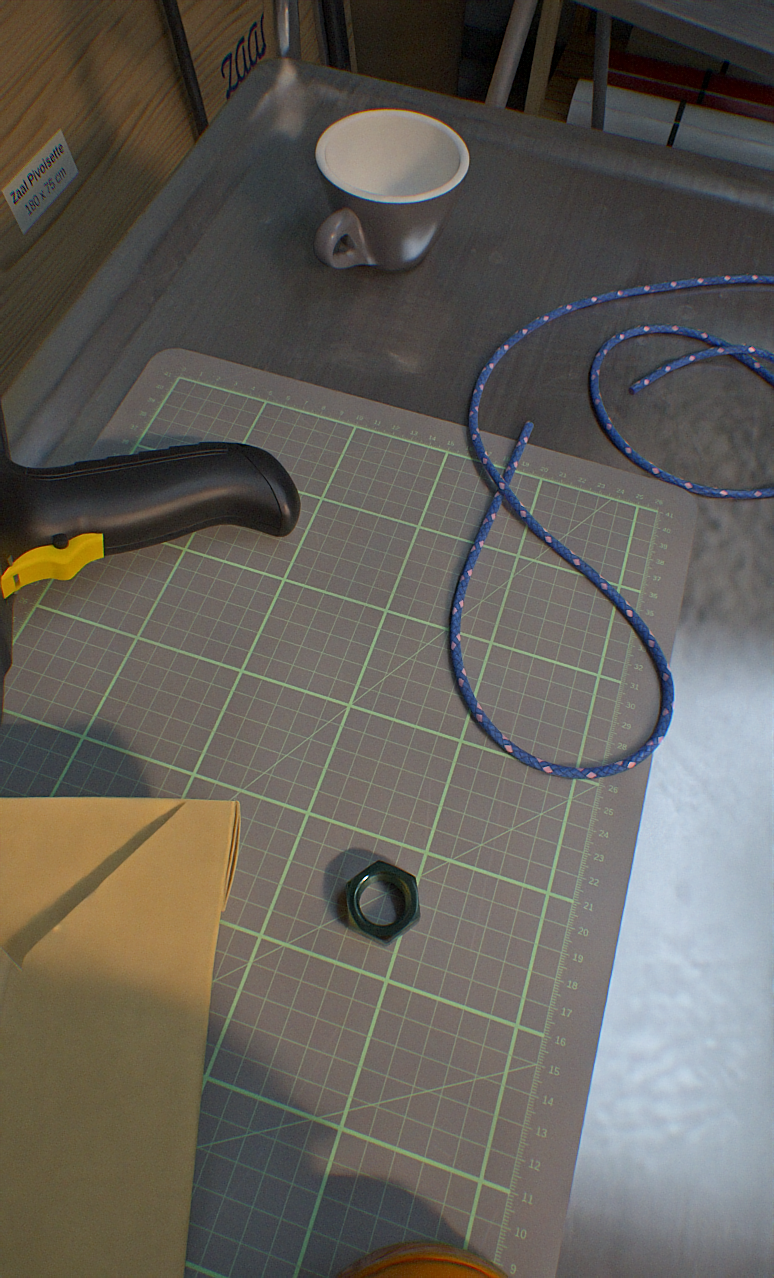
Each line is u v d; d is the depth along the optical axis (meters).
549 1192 0.286
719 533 0.427
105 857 0.275
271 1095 0.295
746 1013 0.319
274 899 0.327
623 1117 0.300
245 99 0.578
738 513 0.433
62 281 1.005
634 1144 0.296
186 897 0.266
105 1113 0.236
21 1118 0.234
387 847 0.339
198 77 1.158
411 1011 0.311
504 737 0.360
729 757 0.368
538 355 0.481
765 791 0.362
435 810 0.348
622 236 0.536
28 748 0.352
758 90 1.659
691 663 0.390
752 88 1.661
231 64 1.224
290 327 0.482
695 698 0.381
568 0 1.905
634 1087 0.305
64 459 0.429
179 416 0.442
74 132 0.965
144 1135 0.235
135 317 0.479
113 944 0.258
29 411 0.435
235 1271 0.271
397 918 0.326
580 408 0.463
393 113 0.486
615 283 0.514
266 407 0.448
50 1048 0.243
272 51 0.611
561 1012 0.313
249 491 0.383
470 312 0.495
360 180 0.507
